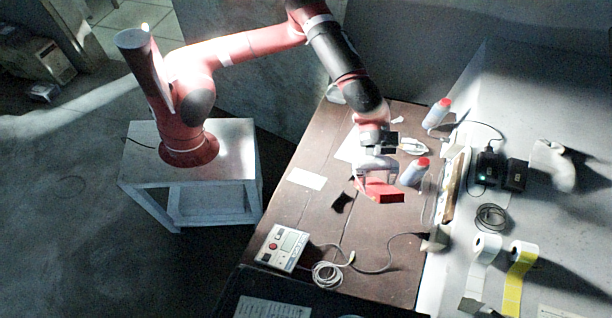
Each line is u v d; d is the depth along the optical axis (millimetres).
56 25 2262
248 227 2040
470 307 898
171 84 1063
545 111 1289
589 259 986
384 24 1619
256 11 1522
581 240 1016
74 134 2374
